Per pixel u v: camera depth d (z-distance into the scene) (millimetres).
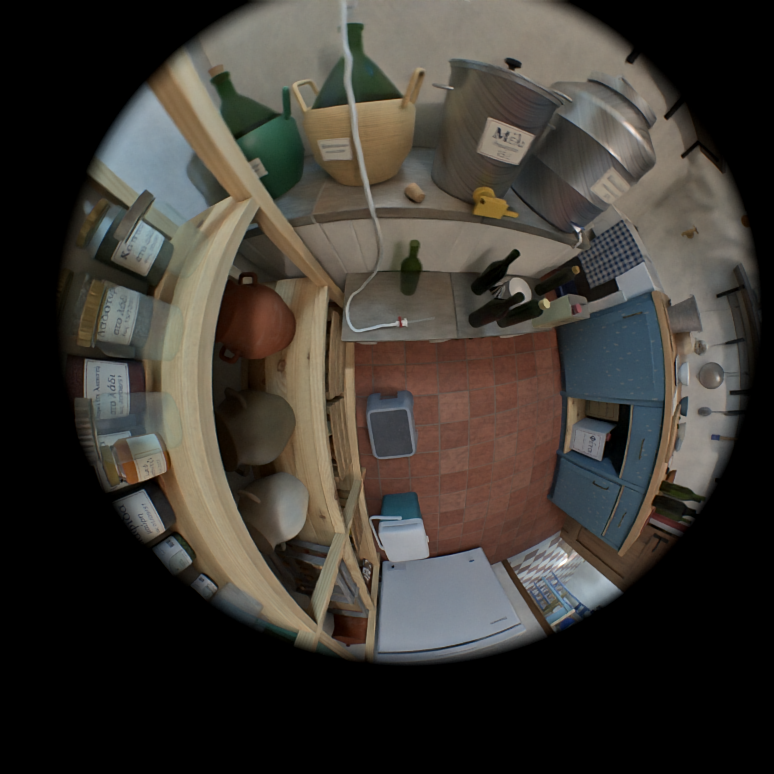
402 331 650
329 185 386
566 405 911
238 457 168
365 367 980
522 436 895
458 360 1028
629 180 129
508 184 321
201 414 88
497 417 935
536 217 412
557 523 554
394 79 219
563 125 154
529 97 97
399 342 1034
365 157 275
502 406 956
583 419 821
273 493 224
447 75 199
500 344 1070
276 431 287
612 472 317
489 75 88
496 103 133
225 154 86
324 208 357
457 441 883
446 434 895
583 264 815
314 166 421
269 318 337
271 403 330
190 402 85
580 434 713
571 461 726
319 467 378
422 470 817
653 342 311
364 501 618
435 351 1033
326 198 369
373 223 432
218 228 149
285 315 401
